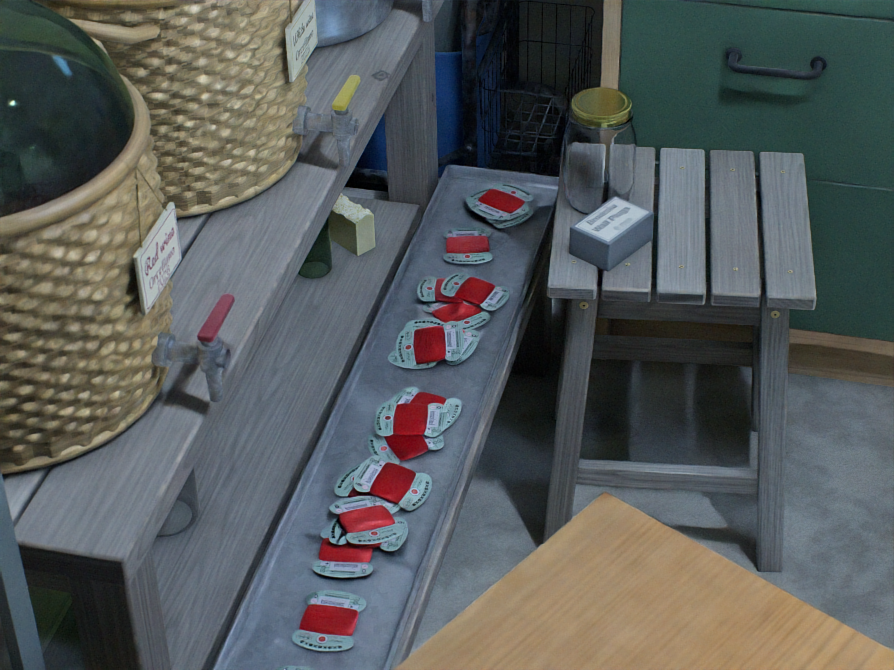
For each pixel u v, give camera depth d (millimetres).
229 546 2047
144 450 1679
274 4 1895
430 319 2334
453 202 2576
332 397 2264
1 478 1447
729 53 2407
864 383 2716
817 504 2511
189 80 1860
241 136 1930
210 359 1675
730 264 2188
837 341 2647
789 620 1274
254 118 1934
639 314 2219
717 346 2549
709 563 1319
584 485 2549
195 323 1831
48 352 1570
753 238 2230
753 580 1305
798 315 2635
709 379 2730
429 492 2098
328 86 2200
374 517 2046
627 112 2200
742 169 2353
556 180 2595
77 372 1603
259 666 1894
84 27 1763
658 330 2750
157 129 1885
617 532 1346
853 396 2692
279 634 1929
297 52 1938
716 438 2623
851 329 2627
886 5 2317
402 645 1919
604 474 2357
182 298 1864
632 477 2355
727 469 2346
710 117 2475
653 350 2561
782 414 2267
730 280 2162
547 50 3096
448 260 2458
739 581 1304
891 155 2443
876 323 2611
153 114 1874
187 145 1905
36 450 1638
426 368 2281
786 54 2392
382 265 2471
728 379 2729
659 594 1296
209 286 1880
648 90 2474
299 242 1944
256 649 1913
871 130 2428
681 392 2707
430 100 2518
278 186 2027
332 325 2367
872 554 2432
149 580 1686
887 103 2399
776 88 2425
